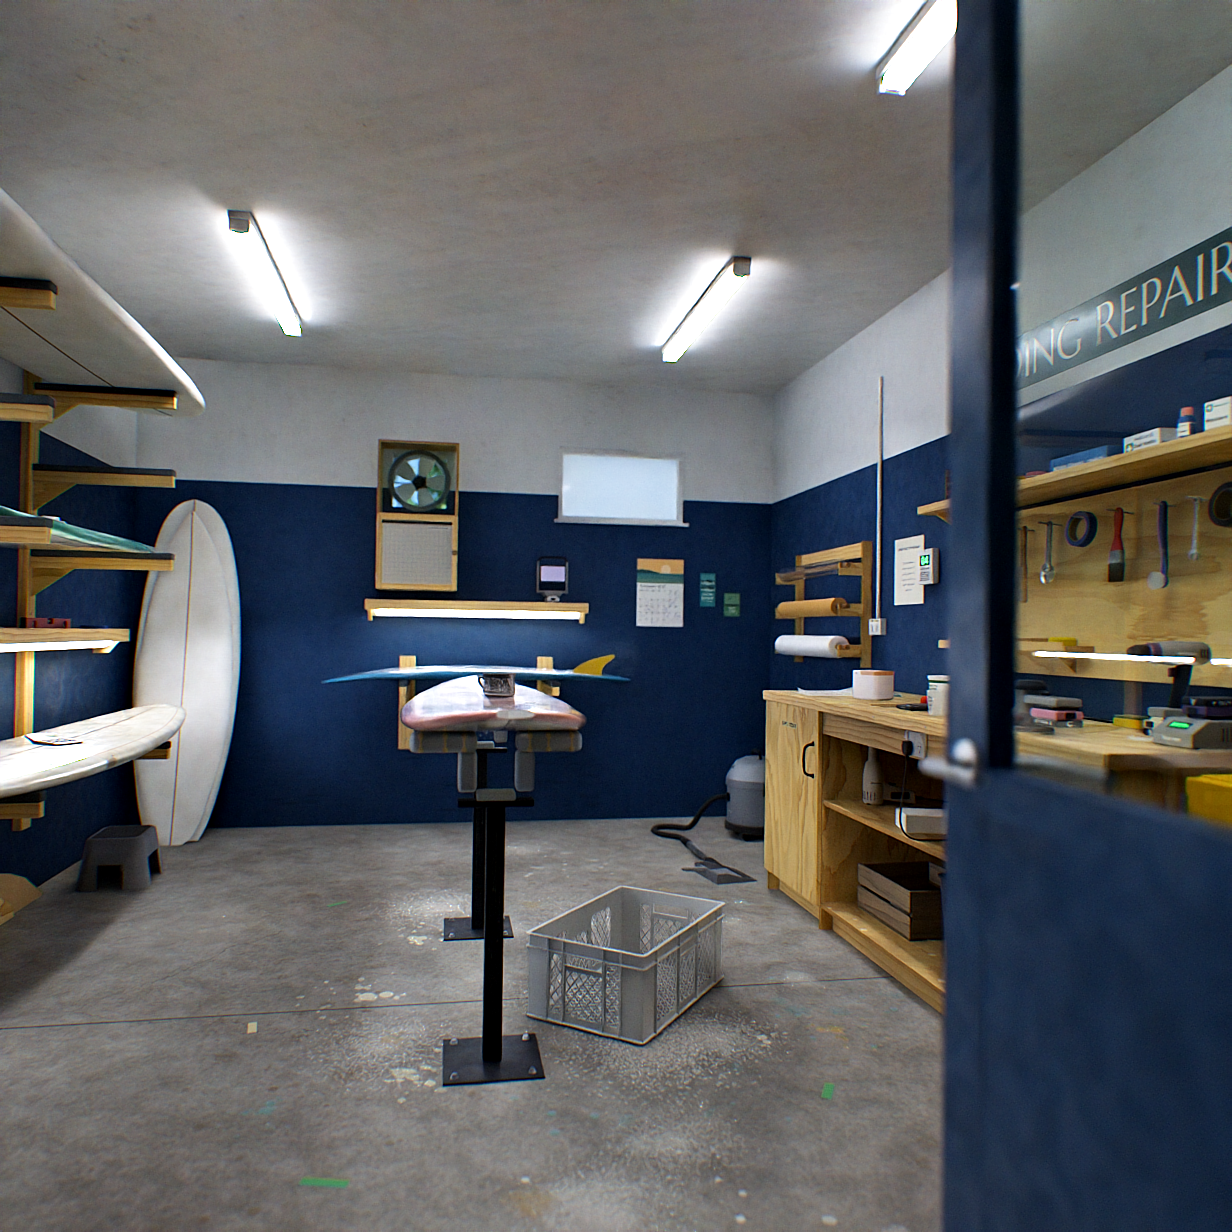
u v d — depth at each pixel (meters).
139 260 3.860
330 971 3.071
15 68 2.541
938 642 3.593
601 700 5.662
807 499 5.292
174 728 4.006
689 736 5.761
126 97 2.673
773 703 4.068
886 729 3.064
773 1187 1.902
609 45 2.407
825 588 5.020
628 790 5.687
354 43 2.413
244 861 4.507
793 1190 1.893
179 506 5.184
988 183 1.061
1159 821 0.774
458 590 5.511
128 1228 1.744
